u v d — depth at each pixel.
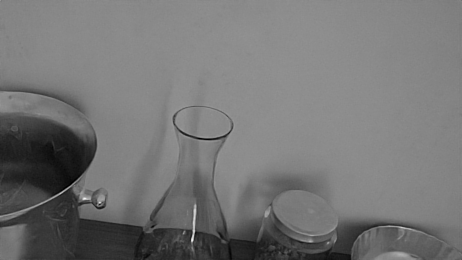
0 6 0.466
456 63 0.453
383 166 0.536
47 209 0.380
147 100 0.515
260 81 0.487
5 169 0.533
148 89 0.506
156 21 0.459
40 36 0.481
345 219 0.592
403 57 0.455
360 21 0.438
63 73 0.505
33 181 0.544
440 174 0.534
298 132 0.520
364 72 0.468
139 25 0.463
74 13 0.462
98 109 0.529
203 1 0.442
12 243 0.382
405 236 0.580
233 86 0.493
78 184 0.411
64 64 0.498
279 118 0.511
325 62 0.466
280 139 0.528
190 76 0.491
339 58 0.462
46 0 0.457
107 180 0.593
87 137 0.458
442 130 0.499
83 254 0.587
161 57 0.482
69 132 0.486
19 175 0.541
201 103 0.510
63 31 0.475
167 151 0.555
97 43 0.480
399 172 0.539
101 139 0.554
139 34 0.469
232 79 0.488
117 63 0.491
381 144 0.518
